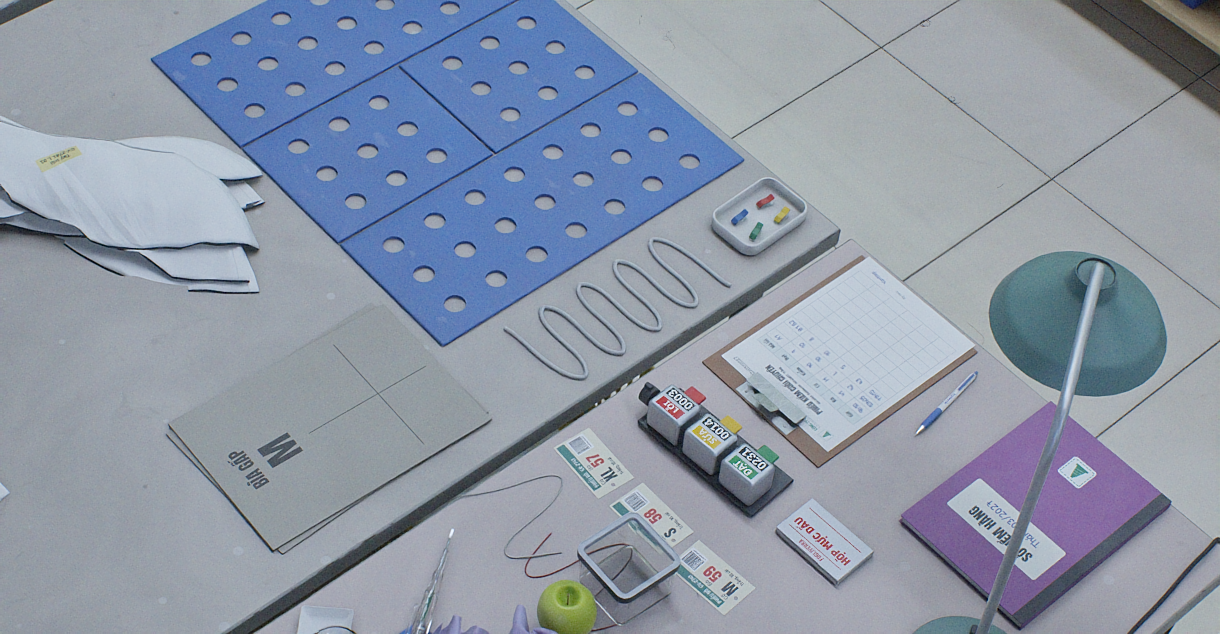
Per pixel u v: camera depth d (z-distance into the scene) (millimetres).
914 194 4435
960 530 2802
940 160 4503
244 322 2964
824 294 3062
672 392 2860
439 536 2760
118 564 2702
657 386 2940
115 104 3215
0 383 2870
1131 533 2817
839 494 2844
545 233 3098
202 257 3010
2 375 2879
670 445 2866
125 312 2962
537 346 2971
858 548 2776
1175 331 4243
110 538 2726
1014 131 4573
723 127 4524
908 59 4695
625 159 3211
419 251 3060
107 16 3335
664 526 2792
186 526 2745
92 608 2659
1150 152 4560
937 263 4317
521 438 2870
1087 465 2883
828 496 2841
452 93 3268
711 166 3205
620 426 2892
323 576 2730
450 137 3208
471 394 2910
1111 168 4521
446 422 2870
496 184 3153
